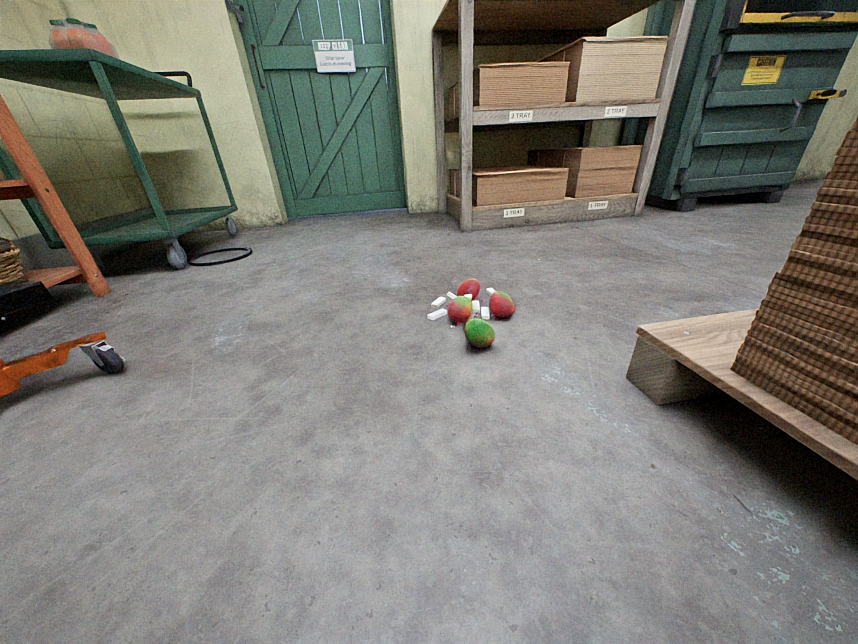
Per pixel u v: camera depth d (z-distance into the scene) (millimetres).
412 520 446
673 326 620
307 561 408
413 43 2130
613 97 1767
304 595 377
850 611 338
